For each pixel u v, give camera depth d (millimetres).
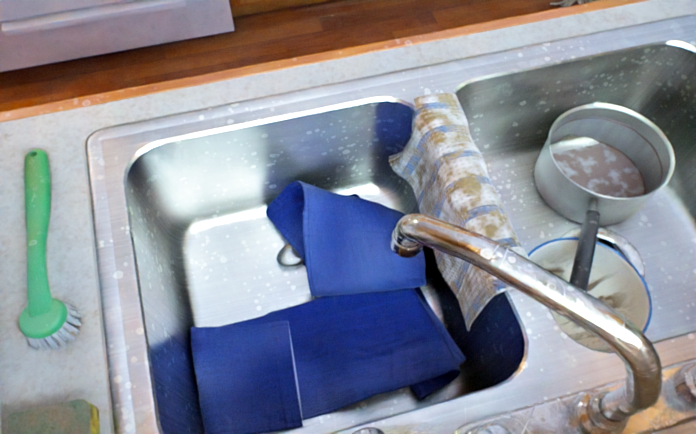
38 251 591
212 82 753
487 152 900
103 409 550
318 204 797
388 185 874
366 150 821
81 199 663
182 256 817
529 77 785
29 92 1915
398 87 749
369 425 544
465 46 790
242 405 707
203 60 1996
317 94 740
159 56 2002
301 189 840
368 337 751
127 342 580
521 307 604
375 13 2122
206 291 798
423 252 775
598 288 794
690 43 796
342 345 744
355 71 765
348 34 2067
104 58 1994
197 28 1932
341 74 762
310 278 769
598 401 499
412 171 788
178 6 1800
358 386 713
